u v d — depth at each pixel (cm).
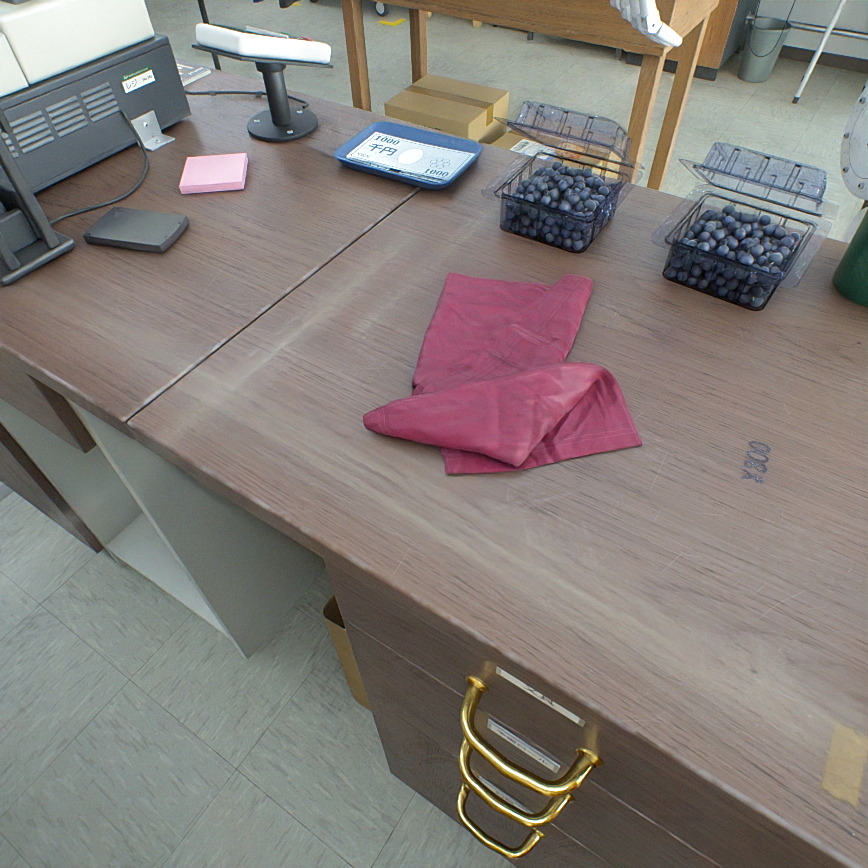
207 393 55.0
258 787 114.9
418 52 232.7
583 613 41.2
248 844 109.2
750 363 56.1
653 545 44.4
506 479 48.4
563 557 43.9
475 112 211.4
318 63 85.3
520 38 361.1
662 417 52.2
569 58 340.0
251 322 61.7
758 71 309.2
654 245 68.3
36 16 70.3
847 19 310.1
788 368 55.6
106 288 65.2
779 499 46.7
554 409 50.5
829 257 66.3
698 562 43.5
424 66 237.8
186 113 90.0
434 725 67.1
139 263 68.0
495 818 82.3
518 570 43.4
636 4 56.5
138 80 82.2
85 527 131.8
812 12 315.7
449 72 330.6
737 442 50.3
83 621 136.4
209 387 55.5
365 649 62.2
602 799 51.3
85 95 77.3
